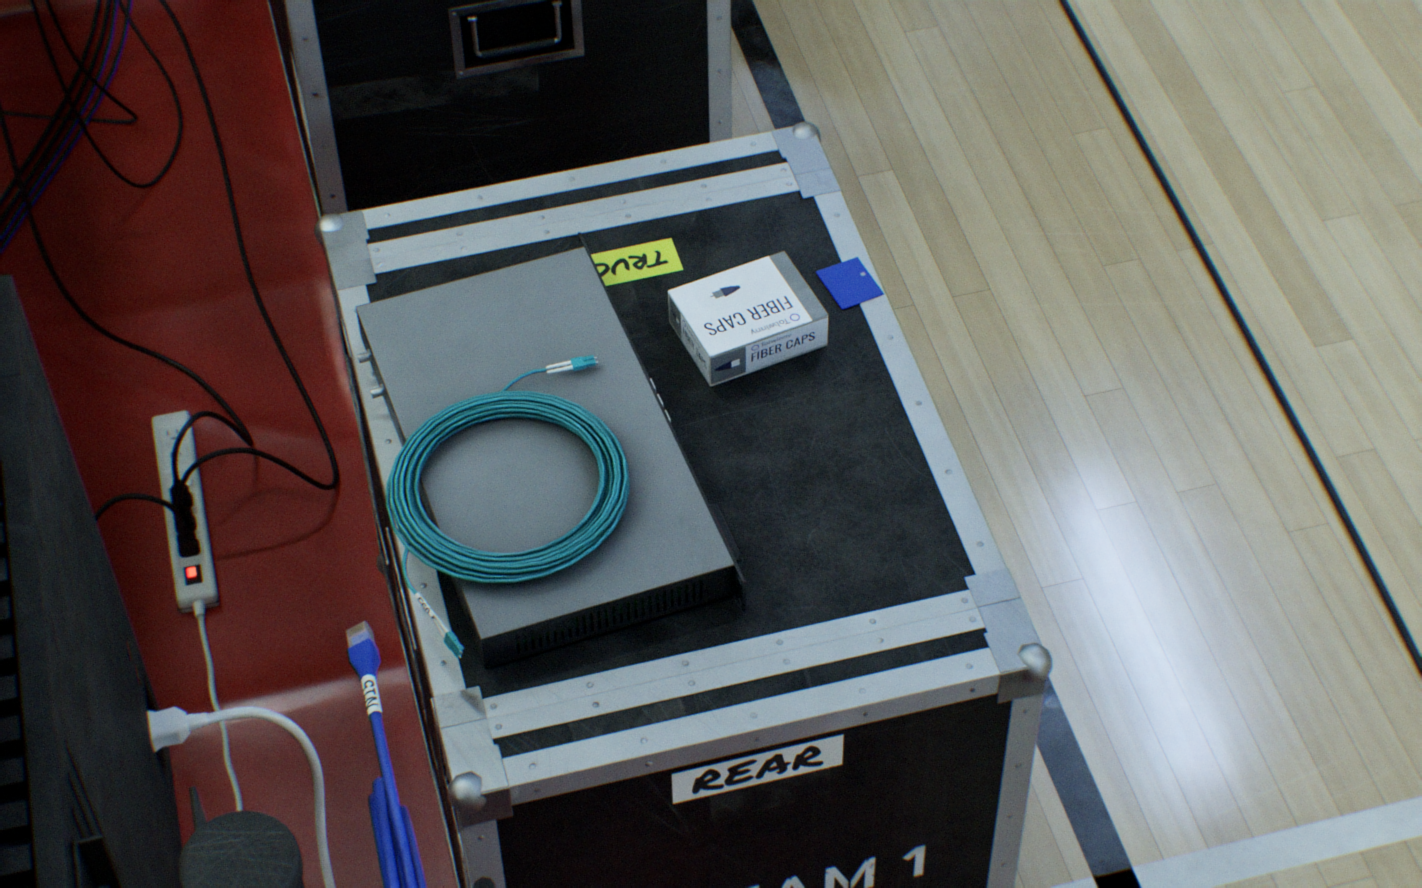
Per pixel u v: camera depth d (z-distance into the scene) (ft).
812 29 12.967
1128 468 10.977
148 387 11.414
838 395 8.066
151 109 12.664
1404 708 10.116
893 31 12.942
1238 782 9.903
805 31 12.957
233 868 3.430
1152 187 12.138
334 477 10.996
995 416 11.192
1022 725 7.576
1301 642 10.342
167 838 5.776
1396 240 11.865
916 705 7.342
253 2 13.204
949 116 12.505
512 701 7.302
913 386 8.078
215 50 12.955
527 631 7.302
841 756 7.450
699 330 8.057
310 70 9.854
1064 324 11.553
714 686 7.322
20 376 4.887
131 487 11.025
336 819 9.877
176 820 6.060
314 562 10.726
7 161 12.433
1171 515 10.798
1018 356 11.428
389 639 10.449
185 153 12.443
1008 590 7.525
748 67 12.781
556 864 7.492
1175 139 12.359
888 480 7.828
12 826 4.212
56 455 5.193
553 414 7.750
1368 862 9.652
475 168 10.466
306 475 10.716
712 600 7.507
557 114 10.360
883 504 7.765
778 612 7.500
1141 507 10.831
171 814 5.974
